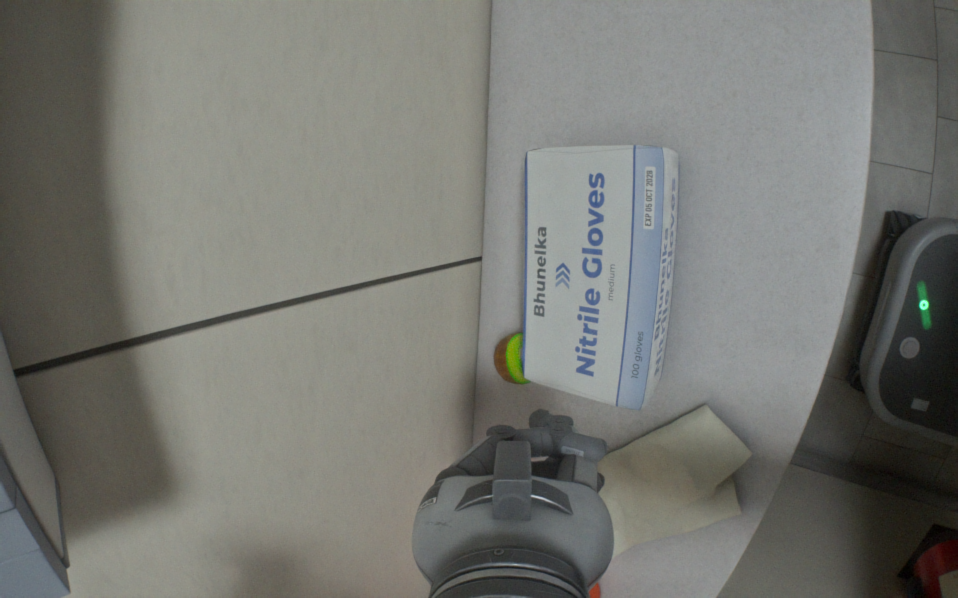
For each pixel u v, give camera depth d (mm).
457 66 387
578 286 338
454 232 440
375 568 457
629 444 391
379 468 427
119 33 169
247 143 254
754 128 270
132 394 223
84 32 153
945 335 524
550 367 372
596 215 314
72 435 192
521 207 433
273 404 313
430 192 400
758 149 272
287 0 243
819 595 518
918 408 575
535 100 394
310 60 272
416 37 339
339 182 320
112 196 194
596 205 312
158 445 241
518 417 493
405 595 524
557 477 208
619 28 320
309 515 362
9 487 103
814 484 822
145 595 234
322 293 338
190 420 259
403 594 519
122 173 196
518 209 436
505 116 421
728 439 316
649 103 322
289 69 262
